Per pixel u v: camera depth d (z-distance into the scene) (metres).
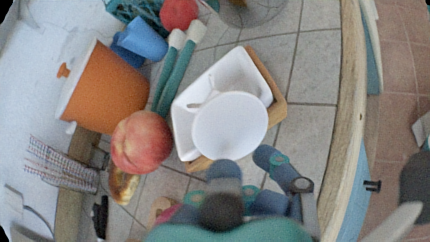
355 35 0.202
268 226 0.064
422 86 0.744
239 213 0.070
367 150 0.832
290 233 0.061
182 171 0.296
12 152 0.354
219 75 0.258
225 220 0.067
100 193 0.443
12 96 0.348
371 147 0.823
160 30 0.481
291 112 0.227
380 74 0.754
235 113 0.180
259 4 0.261
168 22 0.408
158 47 0.442
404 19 0.873
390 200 0.727
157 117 0.293
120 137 0.291
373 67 0.715
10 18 0.212
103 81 0.350
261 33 0.301
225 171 0.101
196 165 0.233
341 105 0.192
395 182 0.742
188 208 0.115
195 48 0.396
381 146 0.856
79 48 0.491
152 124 0.278
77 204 0.491
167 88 0.357
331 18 0.232
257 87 0.213
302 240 0.061
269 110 0.201
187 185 0.281
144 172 0.298
